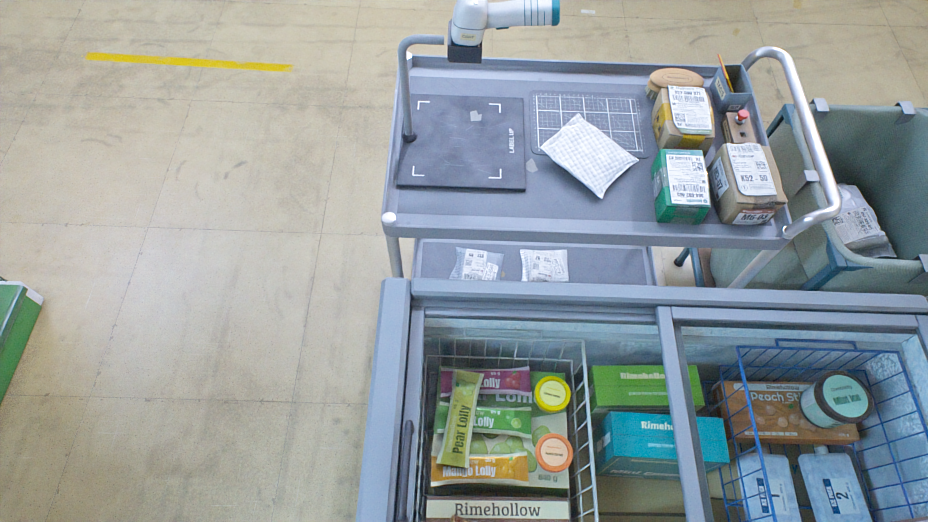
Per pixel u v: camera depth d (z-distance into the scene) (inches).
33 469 65.53
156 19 101.35
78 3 102.66
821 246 48.34
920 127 54.89
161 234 80.62
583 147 45.52
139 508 63.87
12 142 87.53
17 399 69.22
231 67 96.32
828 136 57.01
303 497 64.81
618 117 48.51
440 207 43.75
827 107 54.26
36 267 77.63
